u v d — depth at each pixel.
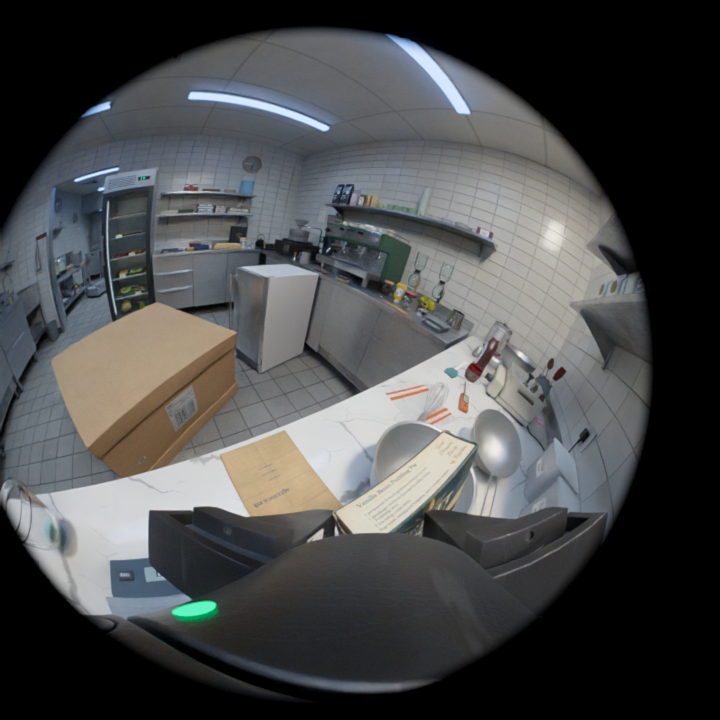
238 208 2.172
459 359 0.832
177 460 0.997
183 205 1.830
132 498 0.185
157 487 0.218
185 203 1.828
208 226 2.239
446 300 1.475
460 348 0.965
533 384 0.580
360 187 1.746
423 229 1.423
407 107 0.563
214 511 0.056
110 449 0.548
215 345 1.113
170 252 1.783
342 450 0.358
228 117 0.940
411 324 1.130
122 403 0.636
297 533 0.063
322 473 0.313
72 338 1.461
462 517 0.064
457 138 0.684
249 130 1.312
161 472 0.239
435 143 0.895
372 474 0.268
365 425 0.417
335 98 0.663
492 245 0.931
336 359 1.813
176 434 0.998
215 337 1.178
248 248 2.294
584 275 0.418
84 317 1.874
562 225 0.427
